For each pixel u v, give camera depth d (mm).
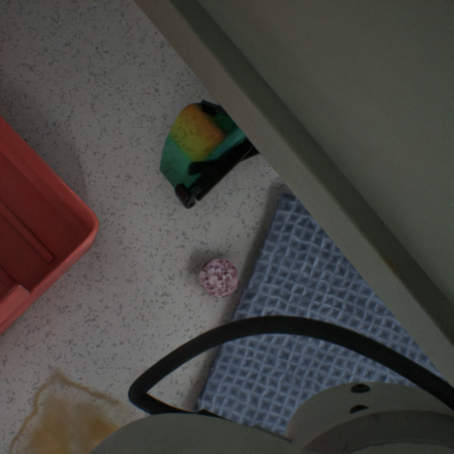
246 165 936
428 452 292
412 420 311
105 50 960
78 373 912
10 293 839
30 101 955
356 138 338
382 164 332
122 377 910
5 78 960
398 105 280
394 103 281
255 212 929
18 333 920
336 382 889
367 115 310
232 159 924
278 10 316
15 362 916
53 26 966
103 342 915
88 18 966
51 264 925
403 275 379
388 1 236
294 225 911
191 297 919
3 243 930
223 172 922
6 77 960
